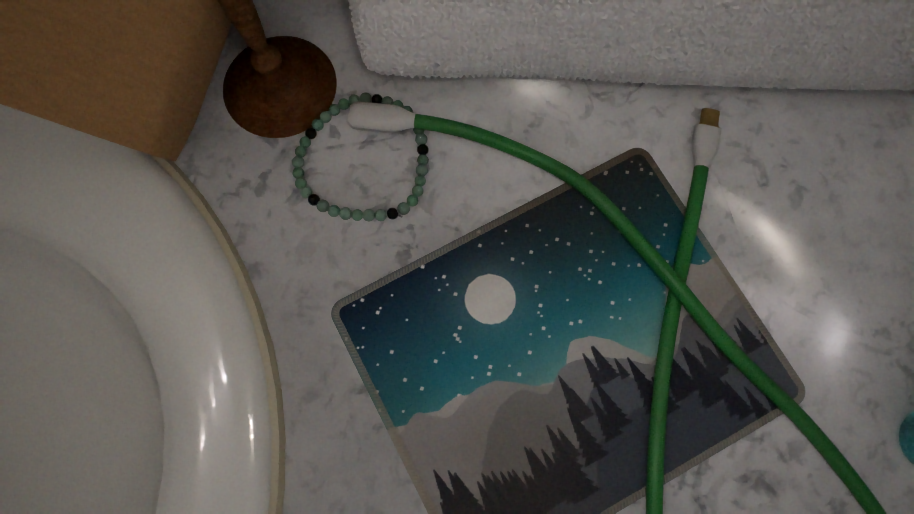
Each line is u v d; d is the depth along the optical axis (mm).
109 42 239
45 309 381
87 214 317
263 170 335
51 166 324
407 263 322
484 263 319
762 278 319
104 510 386
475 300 314
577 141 339
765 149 337
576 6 282
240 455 288
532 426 298
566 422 299
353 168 335
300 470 297
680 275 309
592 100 345
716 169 334
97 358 384
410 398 302
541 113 343
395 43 303
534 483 292
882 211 328
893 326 313
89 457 402
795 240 324
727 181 333
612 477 293
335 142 339
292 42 347
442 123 325
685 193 331
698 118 342
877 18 279
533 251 320
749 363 297
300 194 331
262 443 292
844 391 305
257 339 309
